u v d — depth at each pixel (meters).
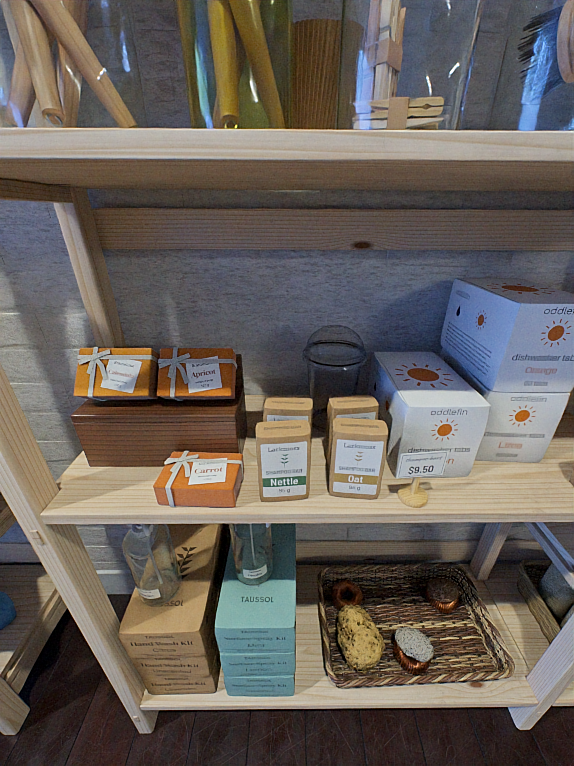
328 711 0.755
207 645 0.597
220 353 0.440
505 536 0.806
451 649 0.738
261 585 0.617
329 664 0.669
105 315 0.541
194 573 0.637
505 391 0.430
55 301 0.582
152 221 0.514
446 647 0.742
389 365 0.508
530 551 0.905
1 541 0.883
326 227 0.520
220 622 0.560
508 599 0.841
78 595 0.475
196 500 0.399
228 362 0.437
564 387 0.426
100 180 0.369
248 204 0.513
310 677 0.698
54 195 0.424
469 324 0.485
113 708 0.759
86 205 0.489
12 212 0.516
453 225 0.521
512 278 0.530
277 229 0.521
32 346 0.624
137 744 0.707
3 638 0.754
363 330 0.612
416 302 0.588
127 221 0.514
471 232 0.526
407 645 0.693
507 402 0.437
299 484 0.404
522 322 0.386
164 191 0.504
